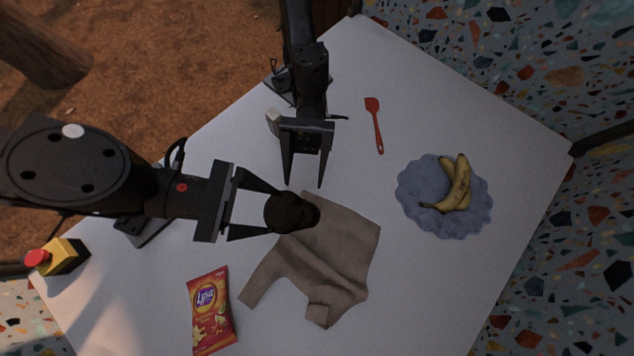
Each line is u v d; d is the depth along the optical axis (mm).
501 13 557
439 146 640
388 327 484
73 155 130
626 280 341
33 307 463
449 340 478
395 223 561
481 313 497
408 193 584
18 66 1509
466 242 549
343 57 749
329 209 564
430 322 489
